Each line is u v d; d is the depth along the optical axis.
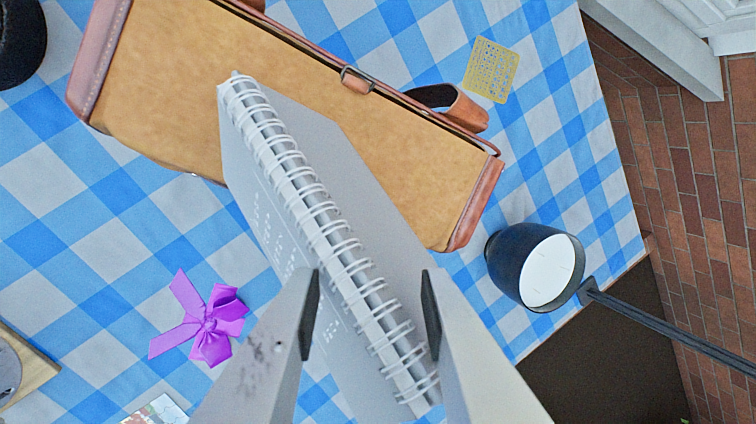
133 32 0.224
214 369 0.685
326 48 0.617
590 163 0.875
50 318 0.576
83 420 0.629
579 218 0.906
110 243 0.579
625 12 1.044
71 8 0.497
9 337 0.551
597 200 0.912
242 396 0.085
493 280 0.762
